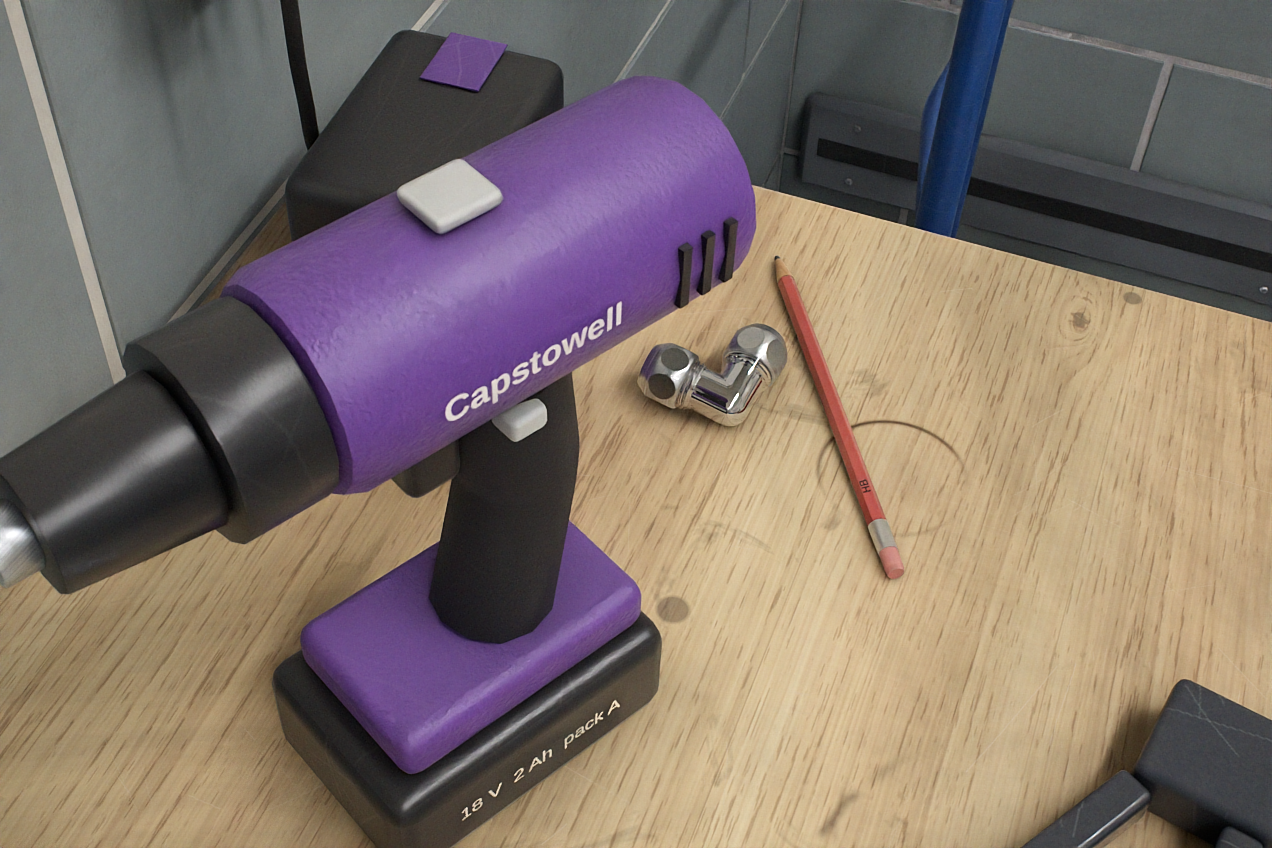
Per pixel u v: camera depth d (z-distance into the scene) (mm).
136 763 548
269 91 704
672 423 658
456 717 494
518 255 399
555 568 504
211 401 365
